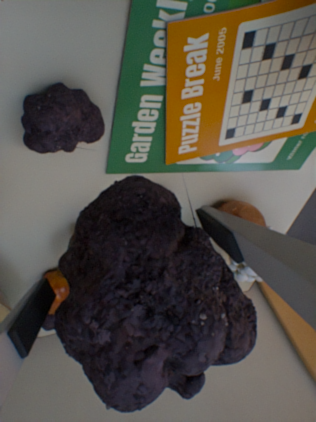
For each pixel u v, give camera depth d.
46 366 0.633
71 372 0.628
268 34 0.276
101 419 0.578
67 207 0.382
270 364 0.656
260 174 0.426
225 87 0.304
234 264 0.487
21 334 0.077
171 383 0.094
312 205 1.956
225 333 0.085
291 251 0.050
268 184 0.447
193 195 0.424
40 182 0.343
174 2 0.243
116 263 0.082
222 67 0.288
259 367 0.651
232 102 0.319
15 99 0.271
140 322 0.078
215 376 0.635
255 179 0.431
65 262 0.100
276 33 0.277
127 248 0.085
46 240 0.417
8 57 0.246
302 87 0.327
